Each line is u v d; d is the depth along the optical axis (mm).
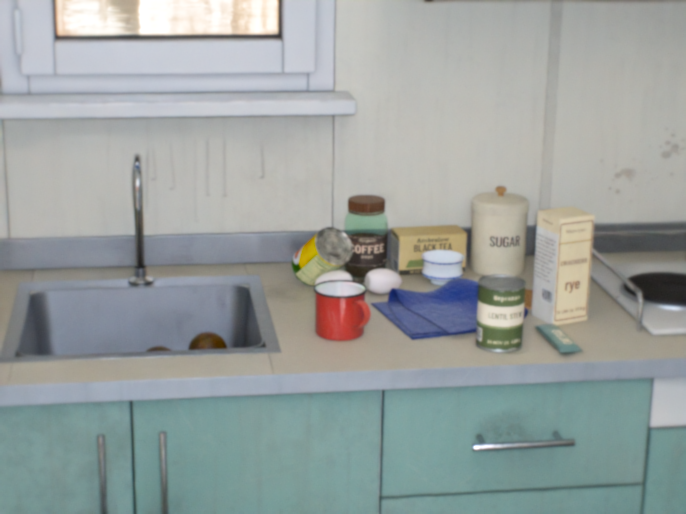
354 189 2630
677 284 2467
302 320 2311
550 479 2221
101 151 2535
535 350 2189
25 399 2019
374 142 2609
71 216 2562
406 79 2582
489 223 2539
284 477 2148
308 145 2591
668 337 2258
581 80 2635
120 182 2557
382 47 2557
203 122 2548
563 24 2597
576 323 2319
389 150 2618
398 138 2613
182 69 2484
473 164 2651
